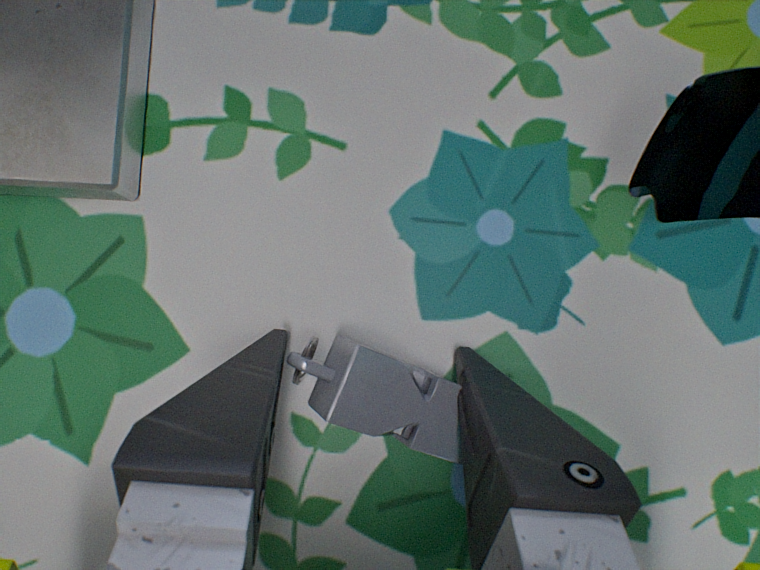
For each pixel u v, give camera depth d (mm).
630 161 176
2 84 157
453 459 158
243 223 172
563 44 179
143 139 174
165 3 177
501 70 178
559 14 179
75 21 159
